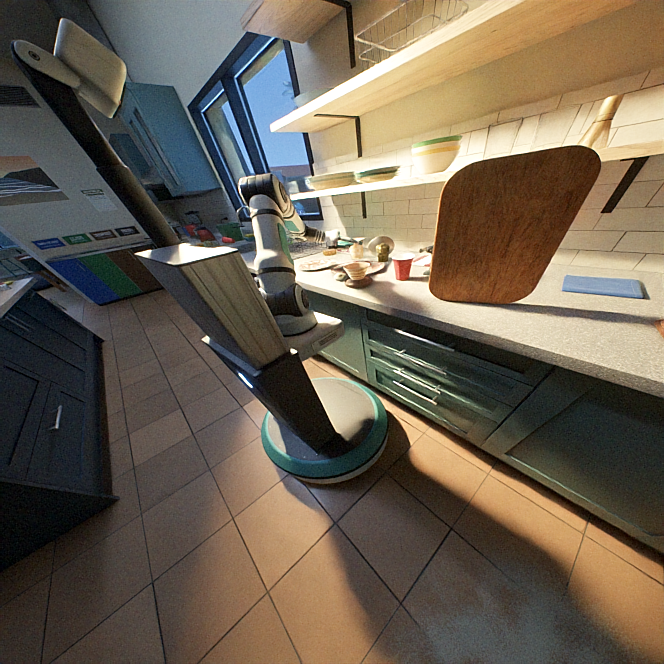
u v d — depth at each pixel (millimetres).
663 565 699
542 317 556
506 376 617
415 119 857
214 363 1887
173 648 676
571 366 445
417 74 658
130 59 1887
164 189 2919
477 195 471
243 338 437
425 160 721
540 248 499
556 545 762
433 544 800
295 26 836
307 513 923
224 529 910
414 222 1101
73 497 910
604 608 646
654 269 685
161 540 904
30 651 704
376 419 1001
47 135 2750
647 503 576
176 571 821
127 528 953
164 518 968
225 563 823
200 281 340
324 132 1137
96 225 3361
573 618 638
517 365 578
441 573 740
